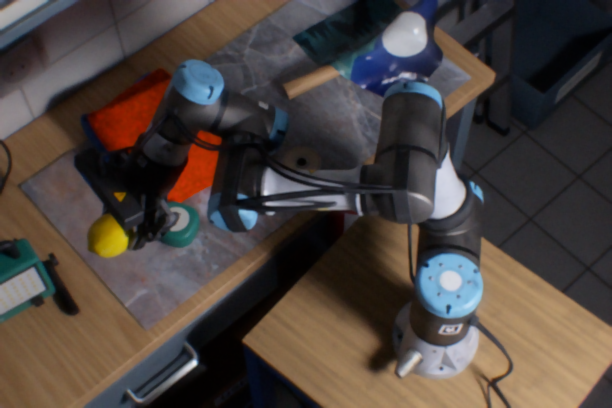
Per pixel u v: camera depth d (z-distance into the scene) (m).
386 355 1.503
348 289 1.559
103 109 1.675
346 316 1.536
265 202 1.188
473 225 1.401
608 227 2.665
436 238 1.387
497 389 1.465
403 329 1.485
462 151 2.035
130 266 1.611
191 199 1.674
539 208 2.697
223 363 2.242
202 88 1.236
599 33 2.898
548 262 2.613
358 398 1.469
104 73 1.818
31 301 1.518
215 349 2.259
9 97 1.682
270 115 1.290
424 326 1.387
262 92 1.786
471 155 2.786
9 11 1.261
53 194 1.681
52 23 1.635
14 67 1.559
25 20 1.282
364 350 1.507
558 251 2.630
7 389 1.509
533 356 1.500
